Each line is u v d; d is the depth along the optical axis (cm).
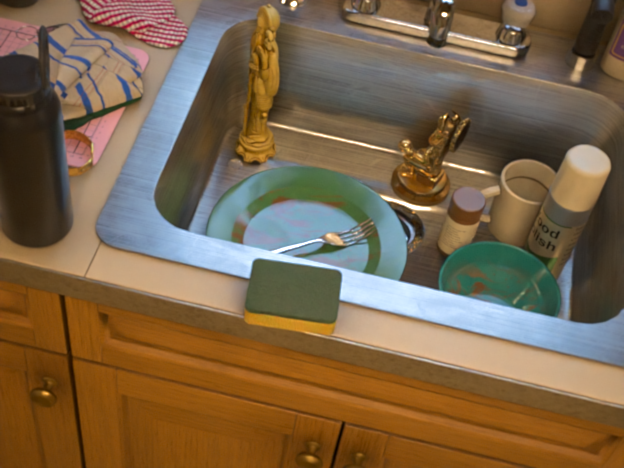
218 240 112.8
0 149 98.4
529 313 111.1
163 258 110.4
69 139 120.1
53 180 103.2
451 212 132.5
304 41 139.8
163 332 117.2
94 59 124.7
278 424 126.4
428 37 115.5
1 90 93.8
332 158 148.1
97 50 125.2
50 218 106.9
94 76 122.7
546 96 138.2
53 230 108.5
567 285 137.7
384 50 138.2
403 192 143.8
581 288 133.7
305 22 138.8
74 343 122.0
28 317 120.5
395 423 120.5
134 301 109.1
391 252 135.6
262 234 136.8
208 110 135.8
